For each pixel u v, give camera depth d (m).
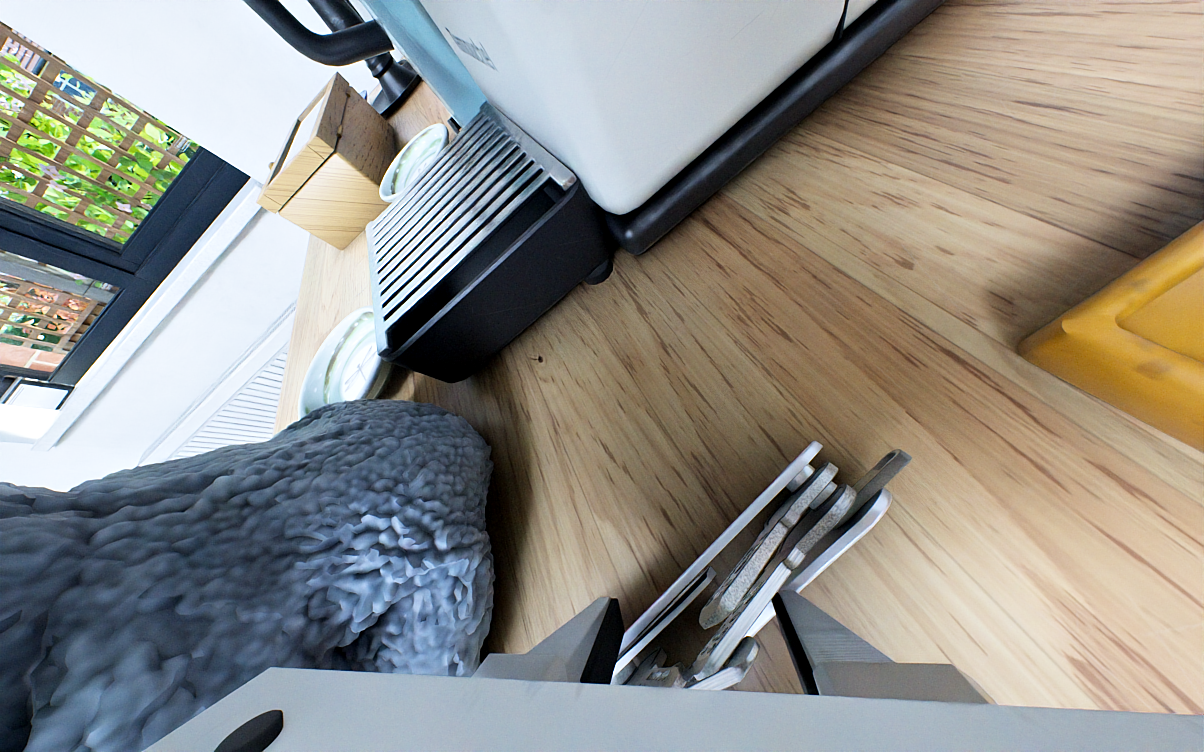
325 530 0.085
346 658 0.089
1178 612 0.059
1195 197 0.077
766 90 0.112
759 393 0.106
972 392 0.083
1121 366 0.064
